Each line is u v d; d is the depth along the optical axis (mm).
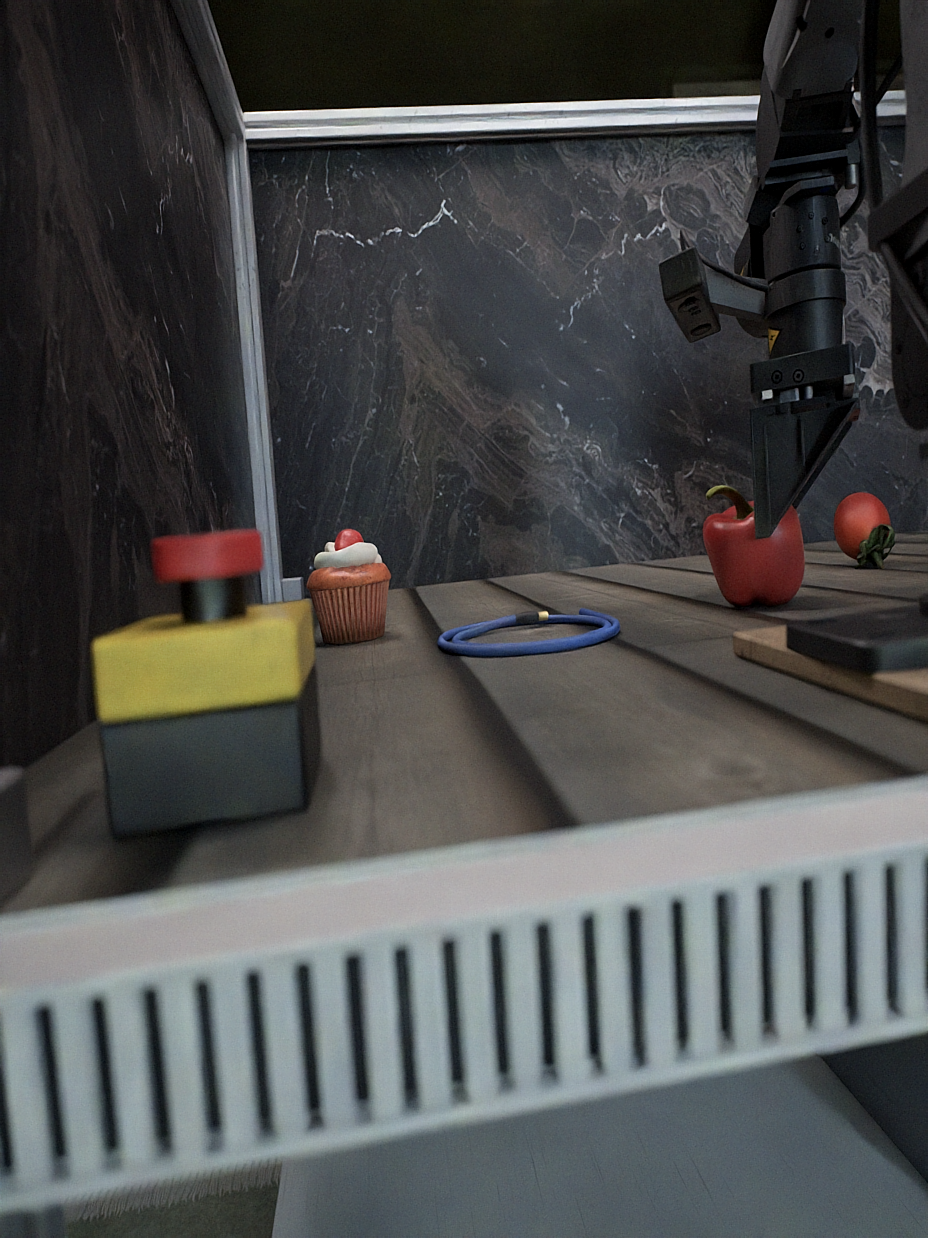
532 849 219
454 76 3458
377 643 616
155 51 684
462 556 1146
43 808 287
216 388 858
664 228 1148
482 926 186
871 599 587
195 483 721
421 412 1122
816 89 540
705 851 207
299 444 1103
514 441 1143
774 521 565
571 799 244
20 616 351
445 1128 900
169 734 248
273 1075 183
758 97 1122
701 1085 926
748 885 195
